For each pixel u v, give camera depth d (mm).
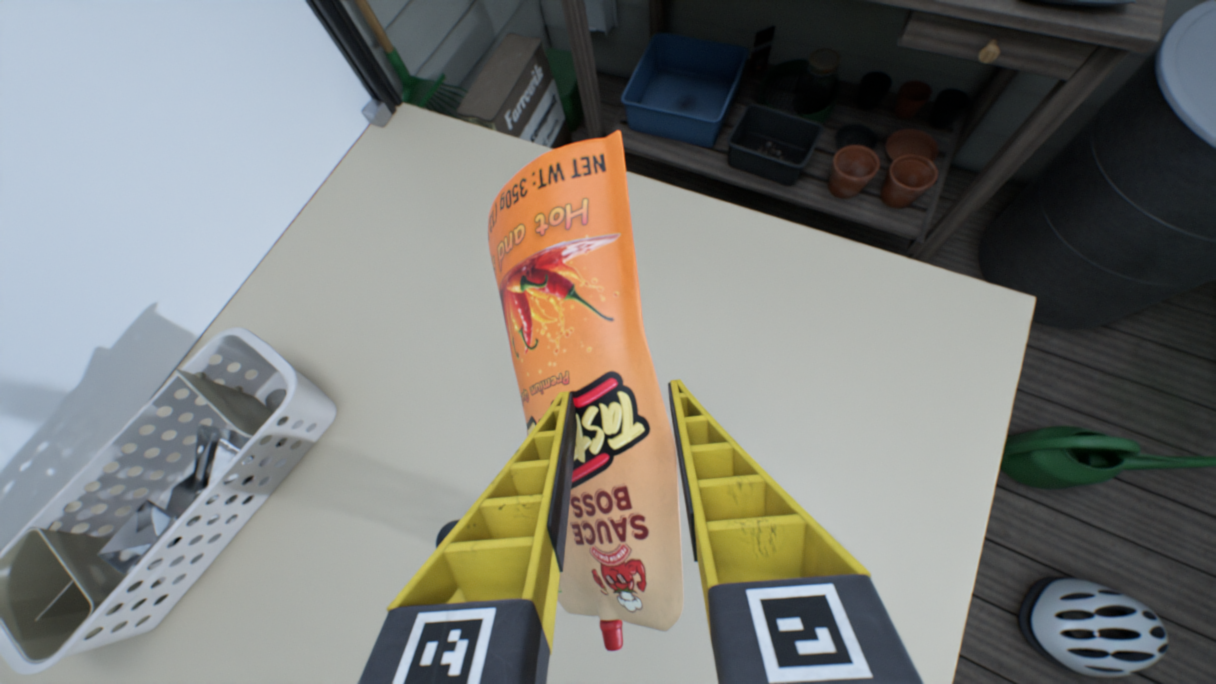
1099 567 1187
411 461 577
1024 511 1249
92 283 549
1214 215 930
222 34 572
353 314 663
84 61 479
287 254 716
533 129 1560
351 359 638
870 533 492
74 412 579
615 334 189
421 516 551
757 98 1543
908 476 508
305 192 741
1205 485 1224
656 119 1463
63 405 567
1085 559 1196
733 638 95
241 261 692
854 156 1334
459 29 1558
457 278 665
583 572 195
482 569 128
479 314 640
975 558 474
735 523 120
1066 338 1398
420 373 618
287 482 585
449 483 562
